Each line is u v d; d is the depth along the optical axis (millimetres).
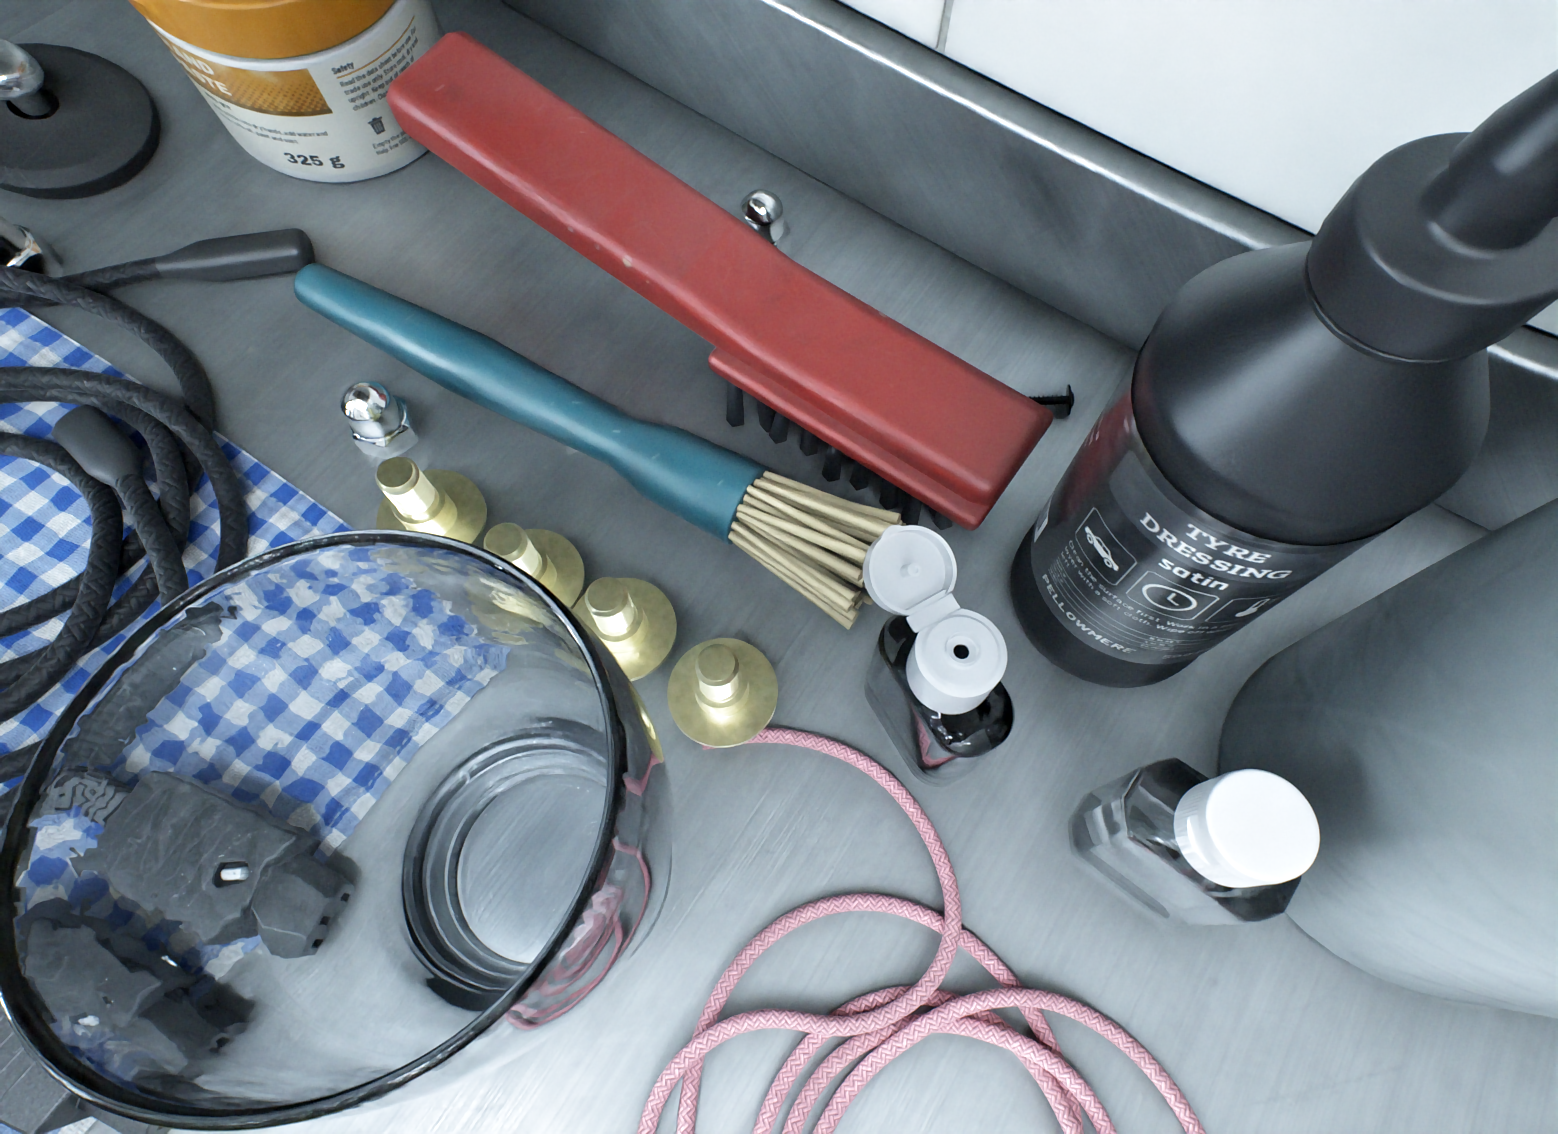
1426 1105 284
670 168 402
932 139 346
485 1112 278
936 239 385
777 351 319
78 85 394
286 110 361
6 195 388
